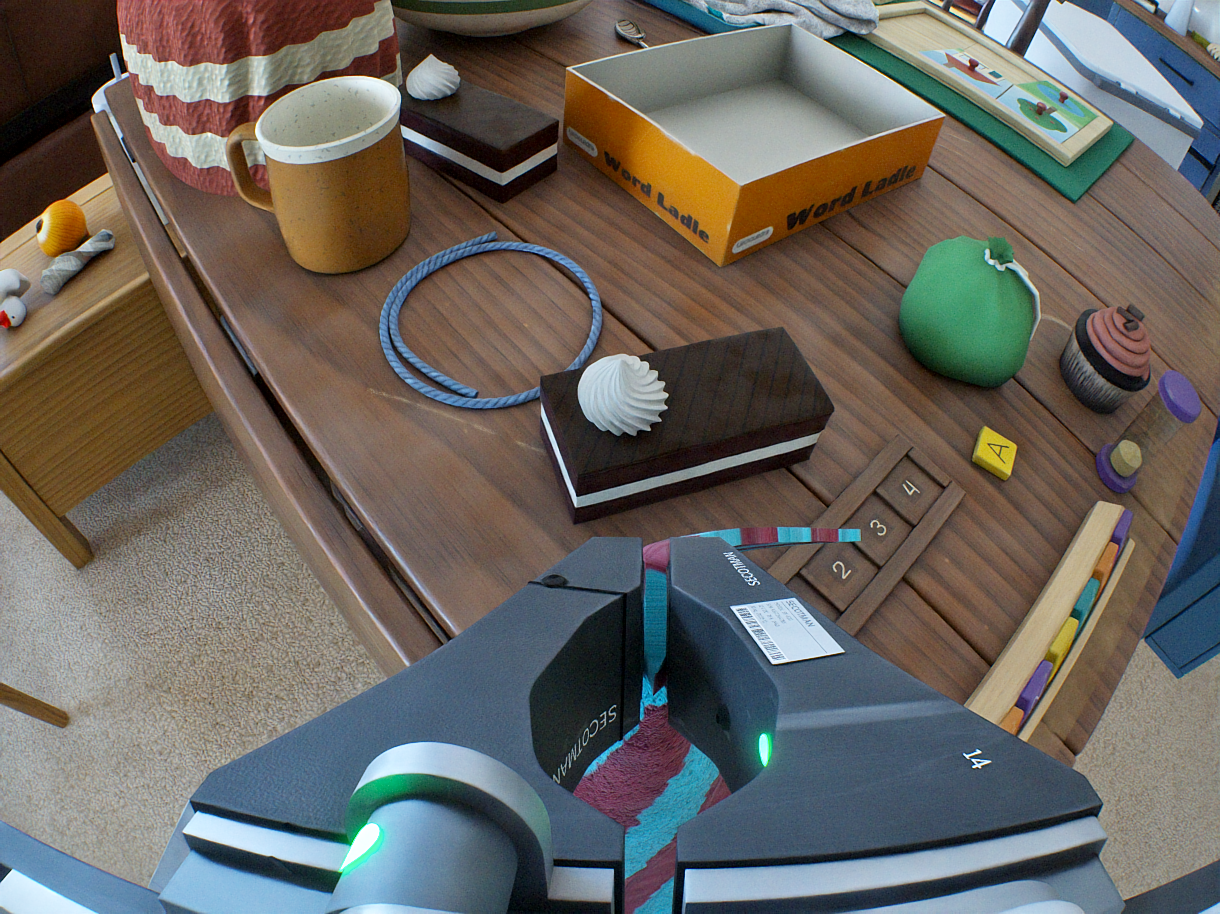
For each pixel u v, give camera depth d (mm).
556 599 106
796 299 418
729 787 98
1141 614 313
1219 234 580
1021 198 522
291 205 361
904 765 64
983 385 385
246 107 397
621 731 112
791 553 317
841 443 362
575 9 561
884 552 323
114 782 854
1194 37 1114
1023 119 579
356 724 74
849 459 357
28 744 853
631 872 193
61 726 877
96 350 836
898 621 310
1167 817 879
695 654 107
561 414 309
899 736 69
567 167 475
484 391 366
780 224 432
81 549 1018
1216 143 1157
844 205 466
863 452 360
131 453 1000
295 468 361
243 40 358
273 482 405
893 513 335
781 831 57
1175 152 803
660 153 415
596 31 611
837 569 317
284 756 67
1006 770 60
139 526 1100
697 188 406
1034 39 888
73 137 1155
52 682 922
